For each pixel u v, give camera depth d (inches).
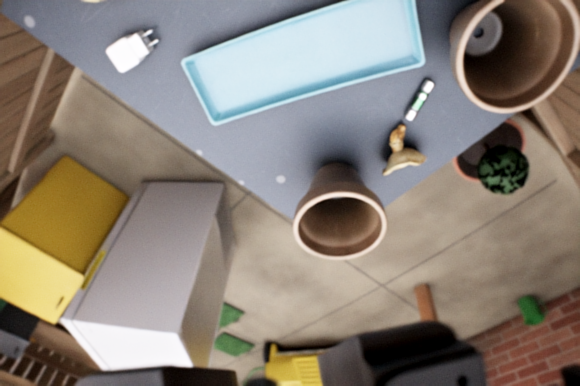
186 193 66.29
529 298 86.86
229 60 15.51
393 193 20.00
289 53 15.21
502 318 95.12
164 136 63.54
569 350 78.52
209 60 15.53
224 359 119.15
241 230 77.61
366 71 15.27
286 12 14.26
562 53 11.19
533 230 72.82
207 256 57.76
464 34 10.82
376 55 14.99
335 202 19.98
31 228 53.92
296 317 98.35
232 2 14.08
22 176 71.68
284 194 20.52
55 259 53.93
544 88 11.82
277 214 73.95
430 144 17.85
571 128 36.86
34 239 53.31
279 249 80.72
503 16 13.17
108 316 44.75
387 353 3.72
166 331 43.28
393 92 16.24
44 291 60.09
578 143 38.67
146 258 53.28
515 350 88.92
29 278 57.80
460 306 91.76
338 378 4.87
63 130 63.57
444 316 95.06
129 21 14.67
